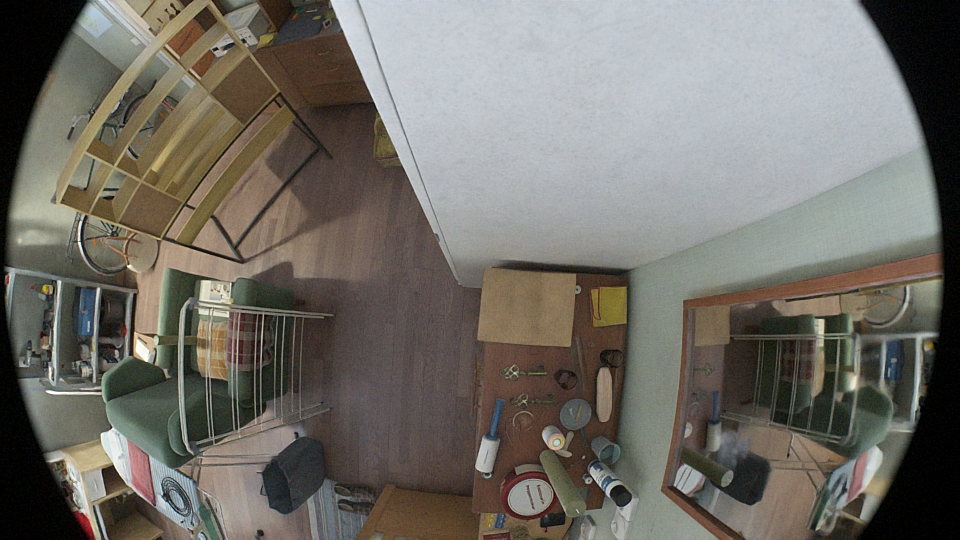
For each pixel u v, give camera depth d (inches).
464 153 13.25
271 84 43.83
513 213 20.48
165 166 37.75
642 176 13.23
